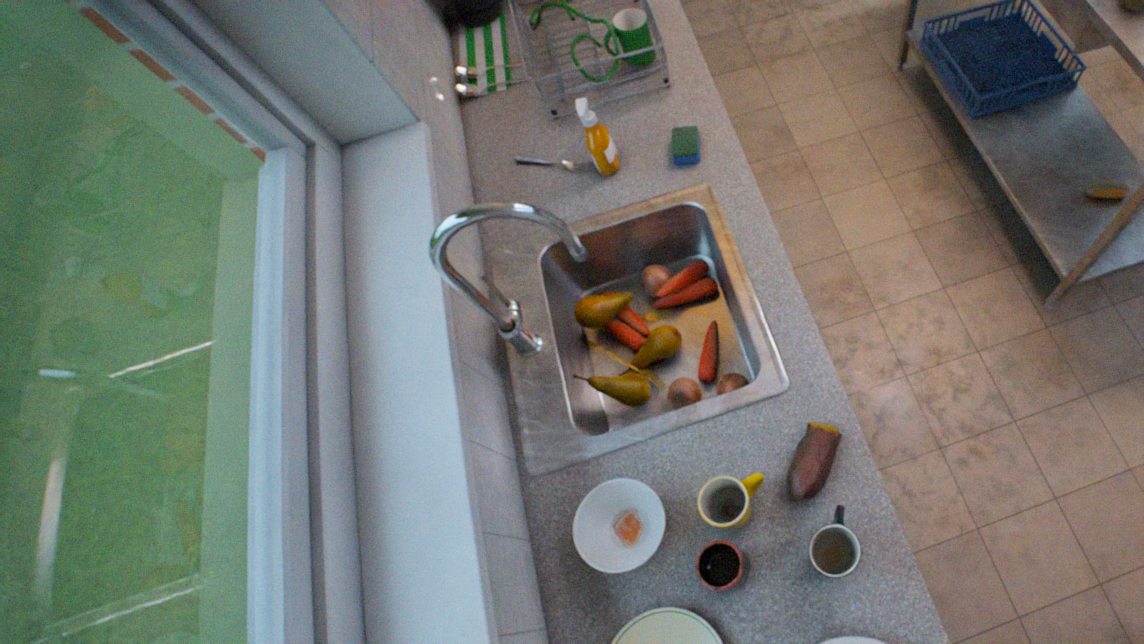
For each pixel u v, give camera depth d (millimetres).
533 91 1272
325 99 921
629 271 1263
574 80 1281
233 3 756
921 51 2280
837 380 984
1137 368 1950
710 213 1123
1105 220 1945
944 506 1793
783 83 2506
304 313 794
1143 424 1875
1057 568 1714
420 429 788
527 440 956
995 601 1684
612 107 1244
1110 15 1331
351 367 828
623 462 940
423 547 727
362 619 695
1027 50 2254
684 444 949
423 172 966
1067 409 1901
